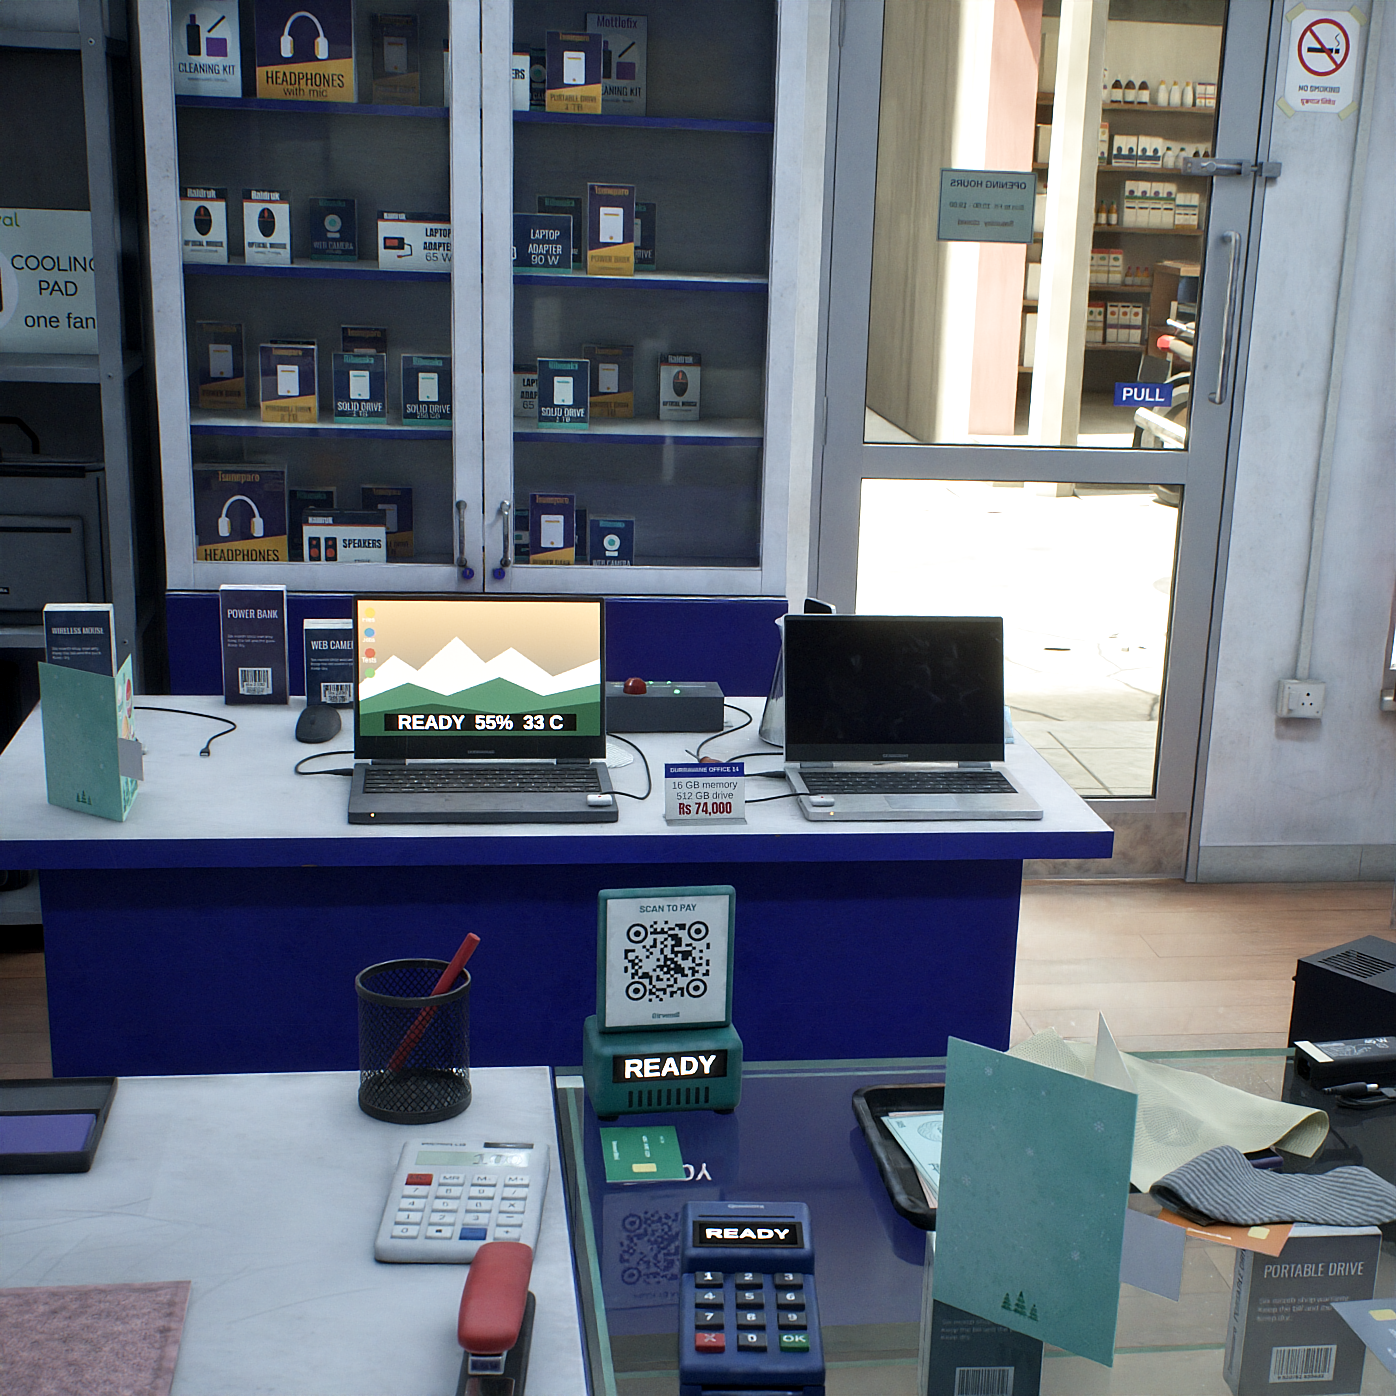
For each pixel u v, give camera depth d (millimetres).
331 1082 1646
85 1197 1454
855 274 4603
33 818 2625
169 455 4135
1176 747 5054
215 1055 2758
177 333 4069
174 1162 1509
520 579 4315
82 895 2667
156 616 4540
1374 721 5101
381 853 2618
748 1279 1318
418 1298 1347
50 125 4254
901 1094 1633
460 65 4004
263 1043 2763
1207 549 4917
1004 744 2986
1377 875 5222
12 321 4224
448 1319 1325
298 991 2749
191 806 2698
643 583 4357
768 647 4398
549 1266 1392
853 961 2859
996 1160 1319
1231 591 4944
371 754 2856
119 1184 1474
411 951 2757
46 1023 4067
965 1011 2907
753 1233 1351
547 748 2893
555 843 2649
